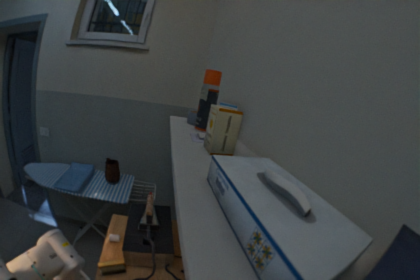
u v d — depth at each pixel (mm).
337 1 200
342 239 100
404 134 112
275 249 100
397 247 55
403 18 89
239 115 376
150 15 1120
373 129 160
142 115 1264
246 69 588
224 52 869
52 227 1141
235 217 166
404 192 99
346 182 192
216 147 383
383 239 105
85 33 1016
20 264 139
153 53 1155
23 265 144
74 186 909
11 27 691
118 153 1295
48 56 912
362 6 152
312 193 184
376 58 150
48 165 1016
